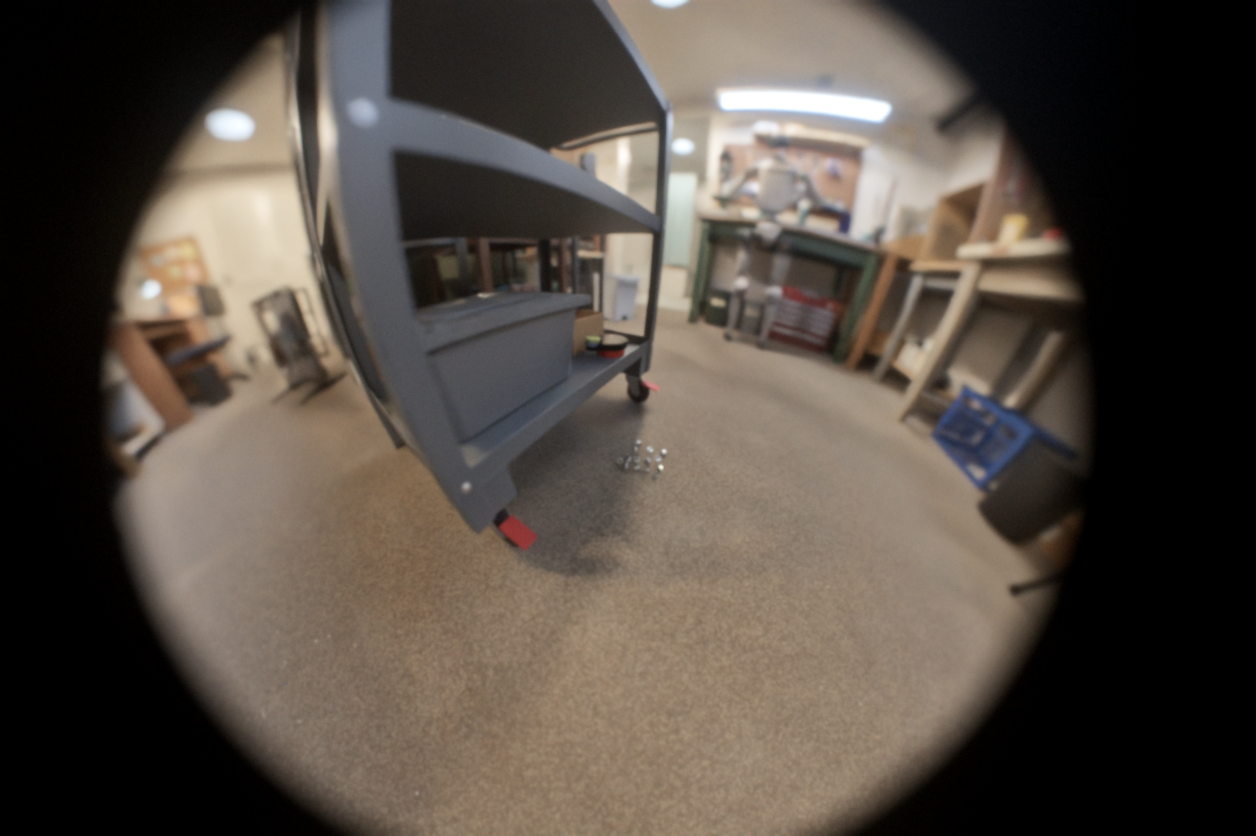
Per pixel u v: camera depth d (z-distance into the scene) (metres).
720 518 0.380
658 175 0.407
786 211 1.301
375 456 0.466
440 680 0.158
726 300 1.590
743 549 0.325
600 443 0.556
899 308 1.091
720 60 0.652
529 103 0.270
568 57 0.165
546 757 0.109
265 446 0.418
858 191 0.897
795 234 1.065
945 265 0.433
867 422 0.637
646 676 0.187
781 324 1.472
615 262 2.367
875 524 0.308
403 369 0.138
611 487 0.447
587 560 0.323
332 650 0.138
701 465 0.496
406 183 0.122
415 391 0.151
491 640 0.214
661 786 0.083
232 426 0.464
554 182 0.188
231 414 0.536
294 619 0.143
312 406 0.642
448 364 0.232
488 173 0.143
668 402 0.720
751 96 0.756
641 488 0.445
